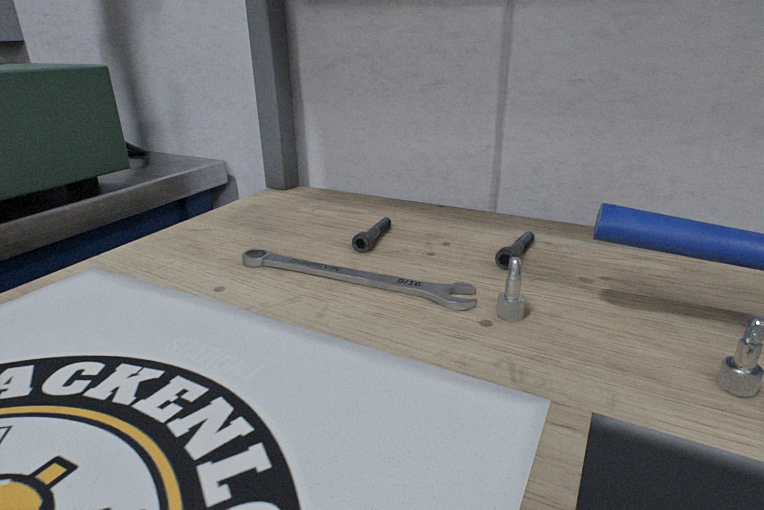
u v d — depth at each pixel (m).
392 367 0.267
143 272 0.382
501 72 0.462
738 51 0.377
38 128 0.460
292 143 0.580
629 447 0.213
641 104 0.419
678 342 0.285
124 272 0.383
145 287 0.358
